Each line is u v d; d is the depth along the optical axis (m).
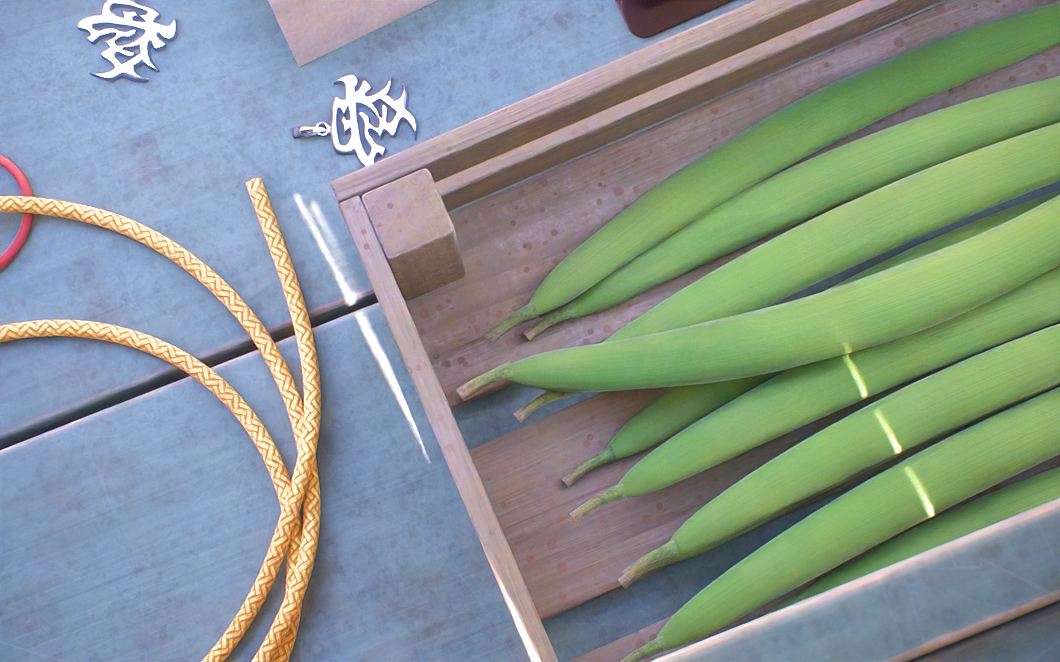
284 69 0.712
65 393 0.695
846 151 0.683
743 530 0.668
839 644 0.270
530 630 0.606
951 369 0.659
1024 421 0.655
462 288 0.689
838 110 0.684
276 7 0.685
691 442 0.661
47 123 0.712
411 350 0.622
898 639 0.270
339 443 0.689
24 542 0.687
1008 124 0.681
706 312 0.666
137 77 0.711
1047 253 0.657
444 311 0.688
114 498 0.688
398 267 0.640
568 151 0.684
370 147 0.707
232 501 0.687
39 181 0.708
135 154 0.709
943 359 0.661
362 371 0.693
